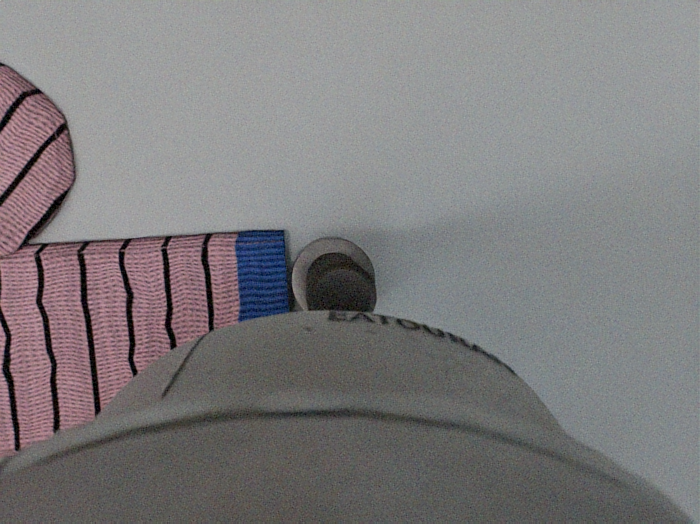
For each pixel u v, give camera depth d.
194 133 0.202
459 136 0.213
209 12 0.198
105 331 0.198
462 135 0.213
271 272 0.202
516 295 0.222
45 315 0.195
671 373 0.233
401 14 0.206
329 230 0.211
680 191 0.225
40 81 0.195
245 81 0.202
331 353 0.066
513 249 0.220
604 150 0.220
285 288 0.203
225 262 0.200
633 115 0.220
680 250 0.228
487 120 0.213
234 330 0.078
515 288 0.222
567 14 0.213
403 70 0.208
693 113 0.222
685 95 0.221
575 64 0.215
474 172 0.215
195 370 0.067
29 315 0.194
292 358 0.065
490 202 0.217
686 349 0.232
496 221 0.218
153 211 0.203
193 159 0.203
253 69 0.202
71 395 0.199
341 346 0.068
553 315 0.224
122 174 0.201
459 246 0.217
